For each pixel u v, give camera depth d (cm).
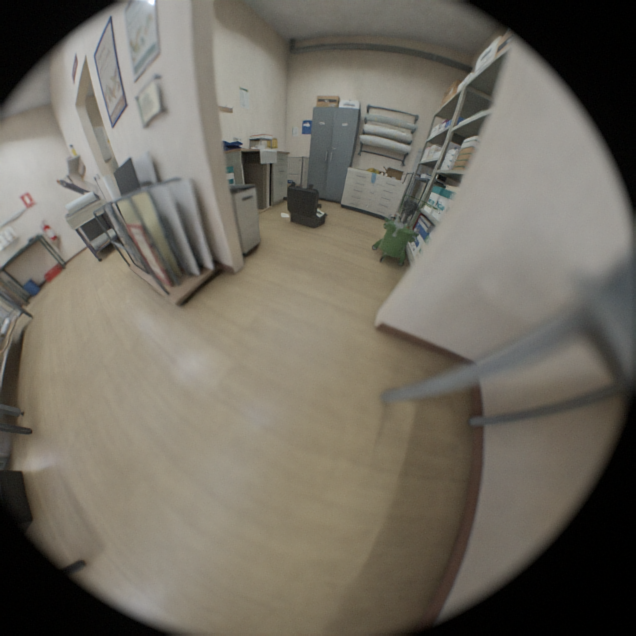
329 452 43.6
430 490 26.0
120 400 44.8
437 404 51.3
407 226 102.2
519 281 23.5
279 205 227.7
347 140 163.7
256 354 70.0
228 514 25.3
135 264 100.8
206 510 24.8
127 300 87.0
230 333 76.4
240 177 136.5
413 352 71.1
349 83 99.6
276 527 23.6
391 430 47.2
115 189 67.3
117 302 85.1
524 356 9.8
